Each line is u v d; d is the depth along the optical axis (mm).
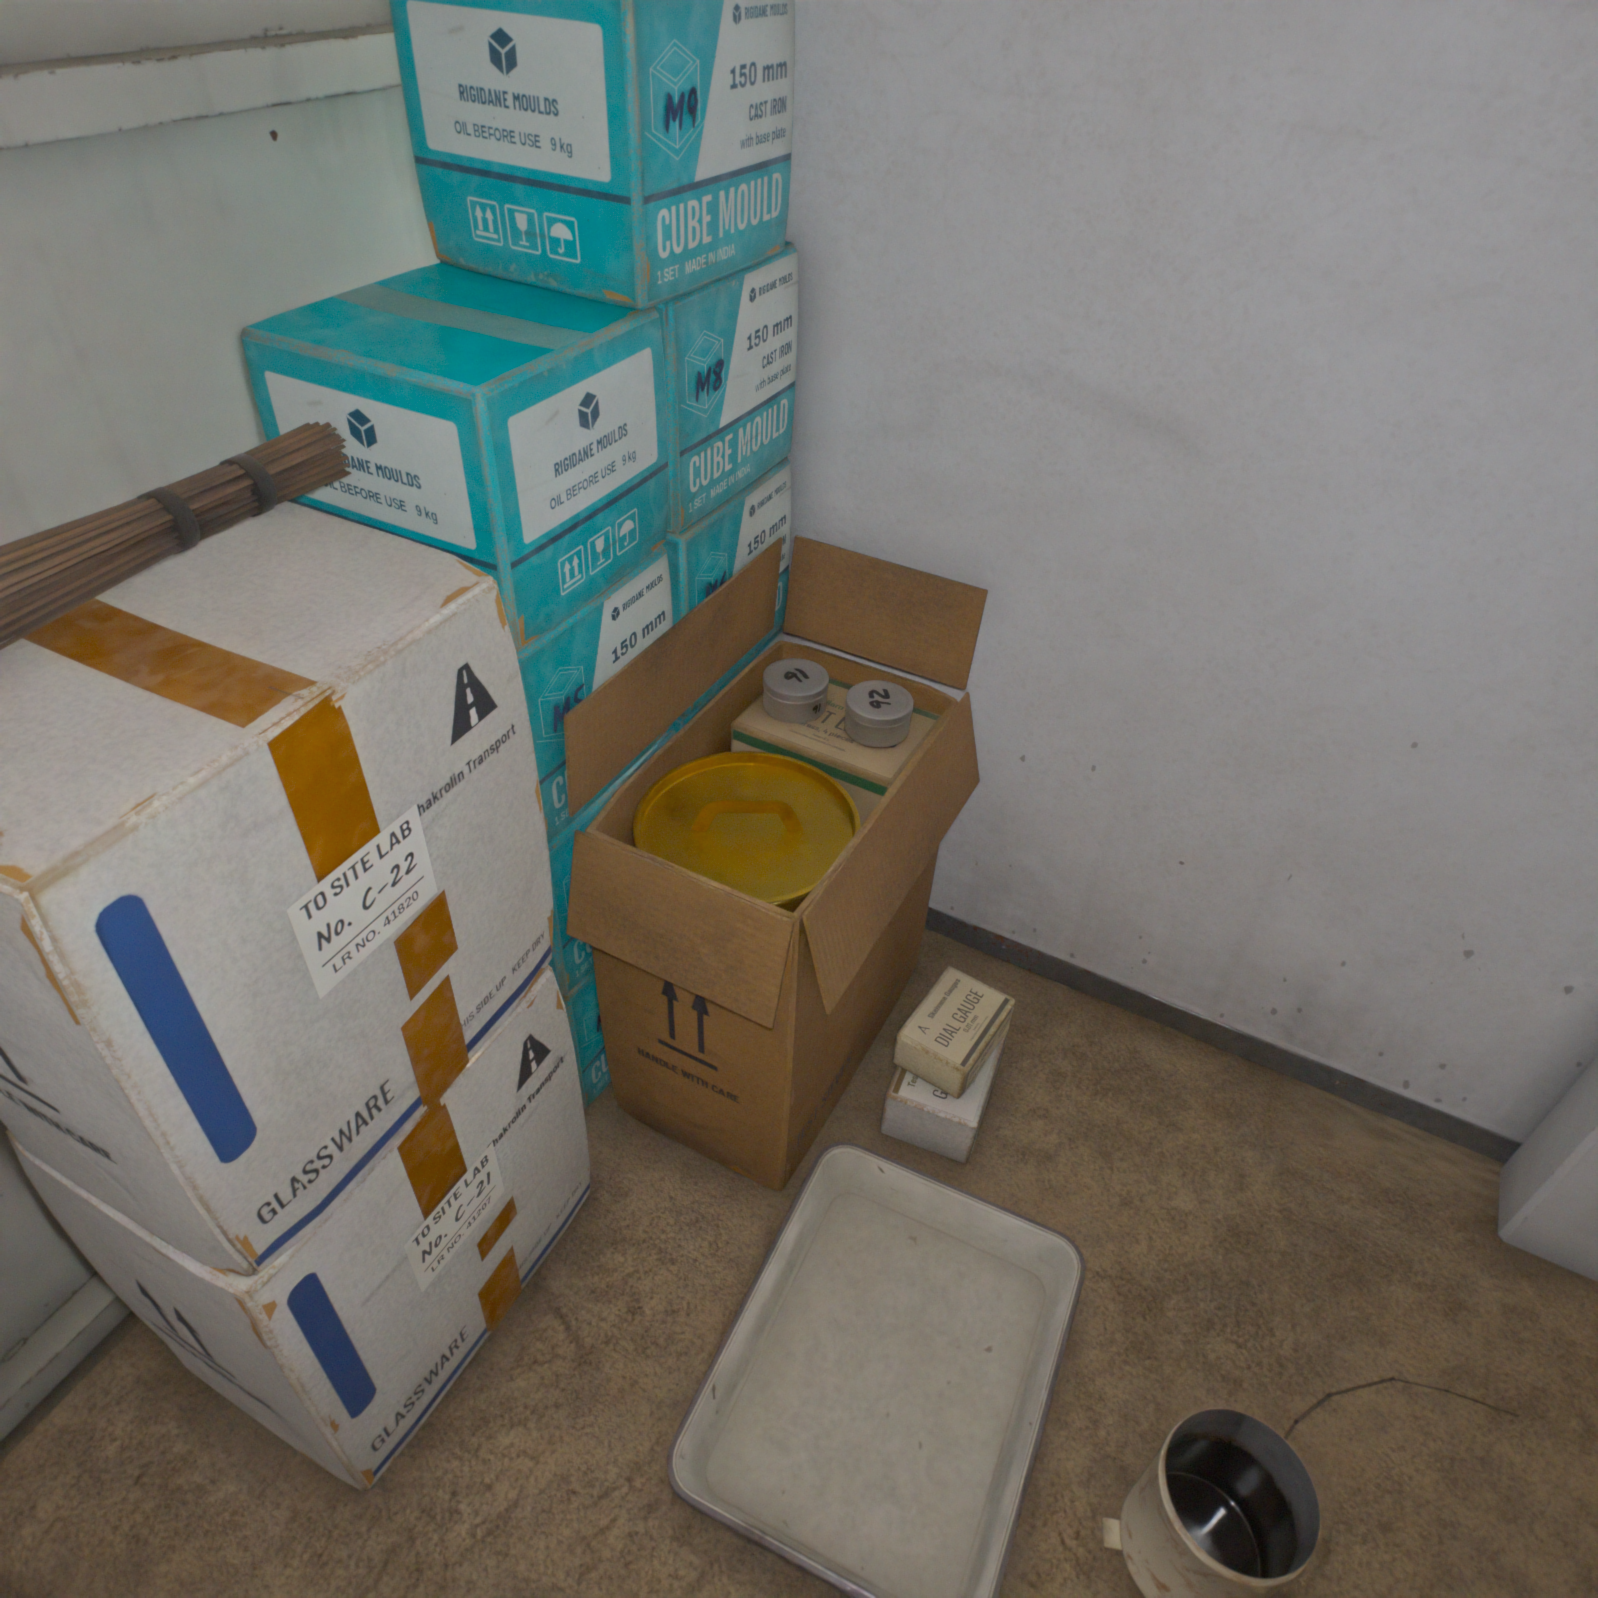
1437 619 919
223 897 550
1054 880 1284
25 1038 557
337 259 959
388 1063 725
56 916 476
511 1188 949
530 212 807
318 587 659
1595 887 983
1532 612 881
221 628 622
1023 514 1043
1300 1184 1174
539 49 733
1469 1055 1147
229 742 536
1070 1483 947
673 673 1006
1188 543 983
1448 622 916
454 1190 856
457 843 713
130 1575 869
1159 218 850
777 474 1092
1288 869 1124
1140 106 815
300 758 565
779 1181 1125
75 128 710
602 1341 1021
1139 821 1179
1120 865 1225
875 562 1104
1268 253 829
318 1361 777
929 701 1136
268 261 902
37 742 534
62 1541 885
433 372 702
